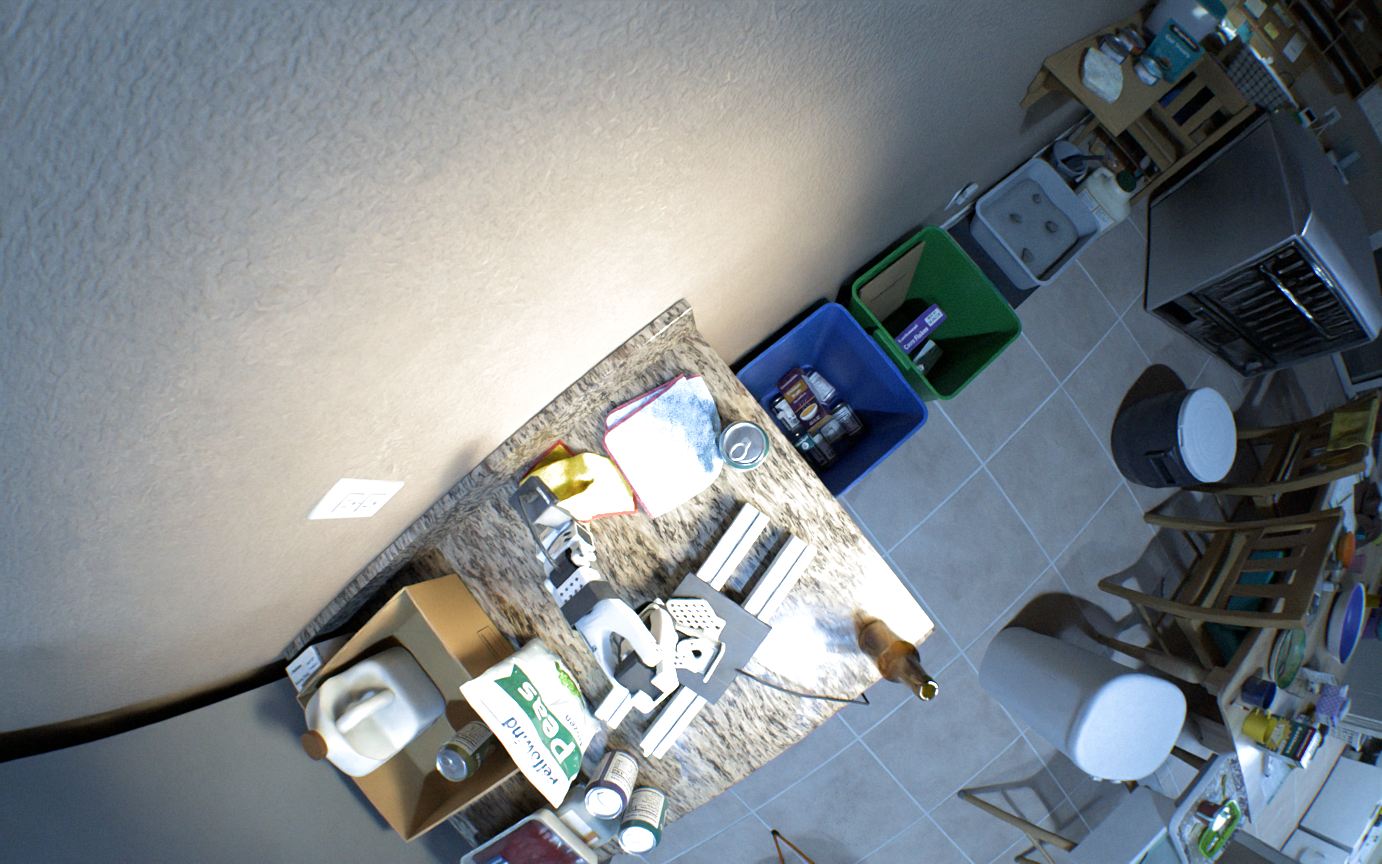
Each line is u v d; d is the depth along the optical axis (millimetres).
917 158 834
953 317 1494
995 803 1511
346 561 602
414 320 350
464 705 738
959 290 1384
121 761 238
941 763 1544
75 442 142
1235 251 1144
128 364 160
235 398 255
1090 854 930
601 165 354
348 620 737
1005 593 1608
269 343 251
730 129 419
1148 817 876
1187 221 1439
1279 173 875
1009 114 952
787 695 732
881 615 742
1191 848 742
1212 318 1449
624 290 564
